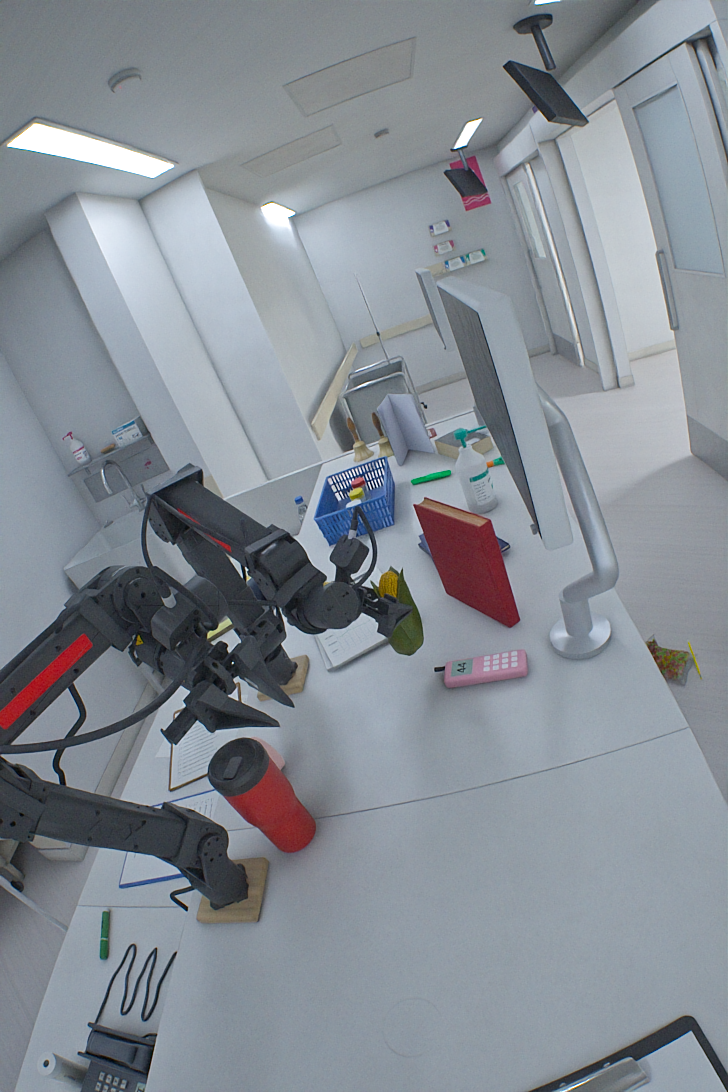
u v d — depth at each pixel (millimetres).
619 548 2705
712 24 1192
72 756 2340
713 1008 353
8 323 2448
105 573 549
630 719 678
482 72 2452
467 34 1822
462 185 4806
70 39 891
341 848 674
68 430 2774
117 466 2811
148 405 2509
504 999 443
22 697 439
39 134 1276
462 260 5870
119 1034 651
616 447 3654
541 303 5925
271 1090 415
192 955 588
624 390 4510
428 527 984
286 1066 437
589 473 3483
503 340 397
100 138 1561
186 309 2898
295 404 3202
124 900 977
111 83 1203
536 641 876
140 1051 607
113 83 1202
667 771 591
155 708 393
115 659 2889
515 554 1111
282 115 2222
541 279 5604
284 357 3685
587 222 3871
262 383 3136
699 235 2120
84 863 2120
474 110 3348
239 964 563
